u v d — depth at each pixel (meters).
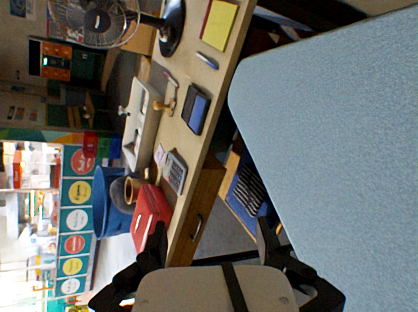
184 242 0.998
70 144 4.826
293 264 0.198
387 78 0.268
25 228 7.809
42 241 8.598
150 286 0.173
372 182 0.278
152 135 1.093
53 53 5.703
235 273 0.175
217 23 0.709
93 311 0.178
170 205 0.968
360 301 0.286
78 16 0.842
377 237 0.273
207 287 0.167
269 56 0.412
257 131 0.432
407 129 0.252
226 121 1.495
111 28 0.854
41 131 4.442
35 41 5.568
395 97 0.261
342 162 0.307
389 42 0.267
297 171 0.361
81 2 0.853
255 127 0.436
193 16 0.845
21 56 5.854
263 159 0.419
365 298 0.281
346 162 0.303
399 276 0.255
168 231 0.978
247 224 1.356
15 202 6.808
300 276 0.190
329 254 0.318
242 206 1.390
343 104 0.307
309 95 0.347
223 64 0.695
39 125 4.556
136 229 1.023
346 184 0.302
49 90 6.248
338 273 0.308
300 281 0.192
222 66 0.699
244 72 0.464
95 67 6.322
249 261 1.757
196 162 0.809
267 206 1.236
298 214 0.358
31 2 5.451
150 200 0.953
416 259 0.243
